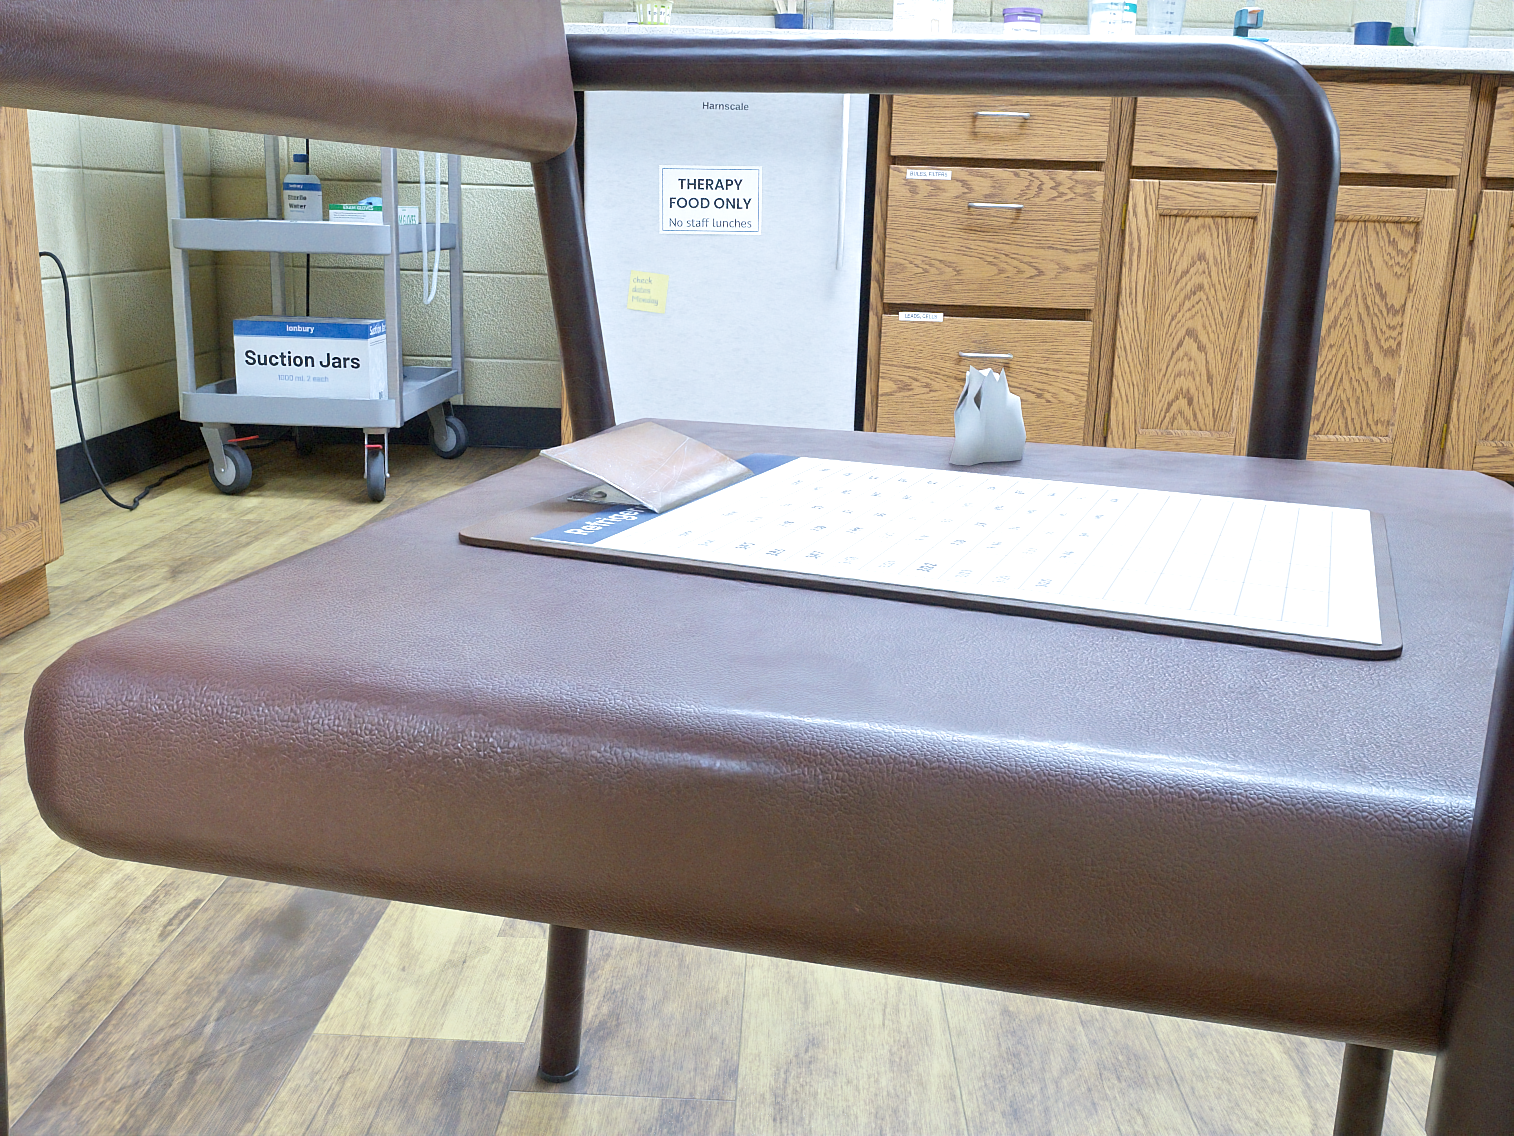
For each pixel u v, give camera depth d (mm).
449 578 466
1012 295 2815
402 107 616
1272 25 3261
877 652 401
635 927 356
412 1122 931
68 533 2507
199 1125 921
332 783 362
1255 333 2818
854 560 491
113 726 377
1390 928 306
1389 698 375
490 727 356
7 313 1829
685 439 647
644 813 344
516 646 397
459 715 359
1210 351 2837
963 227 2788
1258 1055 1036
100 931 1159
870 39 789
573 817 348
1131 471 708
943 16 3046
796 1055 1018
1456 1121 296
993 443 721
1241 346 2829
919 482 639
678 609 438
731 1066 1003
